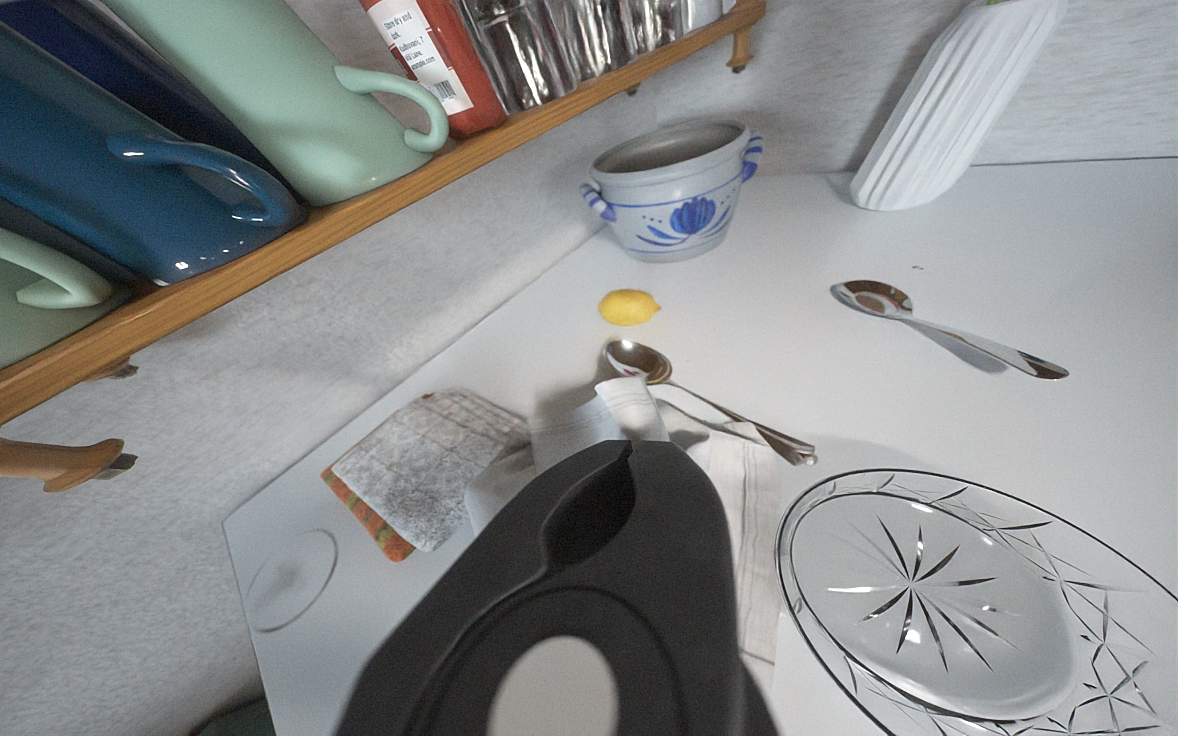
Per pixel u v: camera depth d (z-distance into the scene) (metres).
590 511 0.105
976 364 0.221
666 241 0.359
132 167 0.108
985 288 0.260
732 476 0.209
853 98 0.378
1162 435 0.171
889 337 0.253
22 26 0.122
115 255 0.121
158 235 0.117
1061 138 0.328
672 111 0.490
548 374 0.326
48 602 0.251
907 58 0.332
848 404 0.226
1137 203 0.277
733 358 0.279
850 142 0.417
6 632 0.242
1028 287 0.250
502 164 0.356
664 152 0.382
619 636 0.051
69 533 0.242
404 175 0.162
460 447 0.256
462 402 0.310
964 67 0.246
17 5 0.119
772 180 0.480
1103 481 0.165
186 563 0.311
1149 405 0.181
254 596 0.246
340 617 0.219
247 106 0.129
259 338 0.270
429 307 0.372
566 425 0.238
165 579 0.304
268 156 0.148
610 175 0.307
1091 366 0.202
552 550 0.082
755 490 0.201
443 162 0.166
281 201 0.123
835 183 0.428
